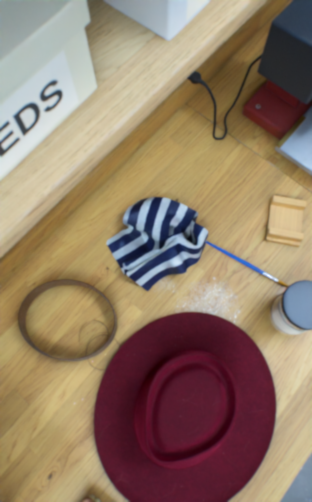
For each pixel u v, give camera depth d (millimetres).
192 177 908
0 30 254
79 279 827
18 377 762
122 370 761
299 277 829
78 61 309
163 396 643
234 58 1026
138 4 357
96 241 856
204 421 626
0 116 277
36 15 259
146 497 692
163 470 705
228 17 379
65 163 325
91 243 854
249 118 953
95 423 727
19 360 772
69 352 777
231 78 1004
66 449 720
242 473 701
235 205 884
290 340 785
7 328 793
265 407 739
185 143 939
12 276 830
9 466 711
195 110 973
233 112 969
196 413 630
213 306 808
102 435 724
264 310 805
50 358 774
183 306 808
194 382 649
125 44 368
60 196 334
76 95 331
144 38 370
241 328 793
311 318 680
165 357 769
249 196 892
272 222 857
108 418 733
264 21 1045
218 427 641
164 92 364
